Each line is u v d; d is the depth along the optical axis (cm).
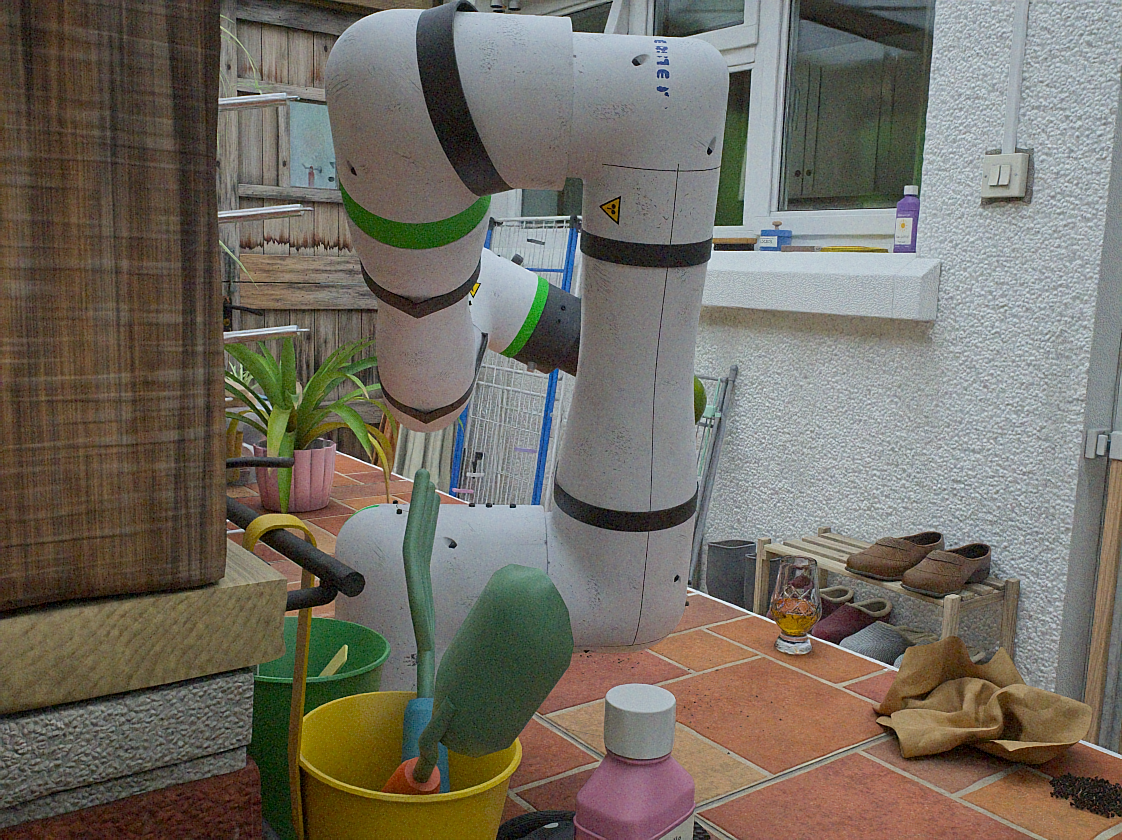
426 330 97.6
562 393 324.3
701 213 77.7
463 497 407.5
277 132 372.0
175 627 33.6
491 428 387.7
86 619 32.0
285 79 371.8
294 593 39.6
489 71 71.2
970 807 93.3
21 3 28.7
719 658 126.7
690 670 123.0
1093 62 202.0
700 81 73.9
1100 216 202.6
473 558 86.5
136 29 30.5
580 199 404.8
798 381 266.7
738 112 540.5
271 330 160.8
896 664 212.3
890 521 246.3
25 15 28.8
